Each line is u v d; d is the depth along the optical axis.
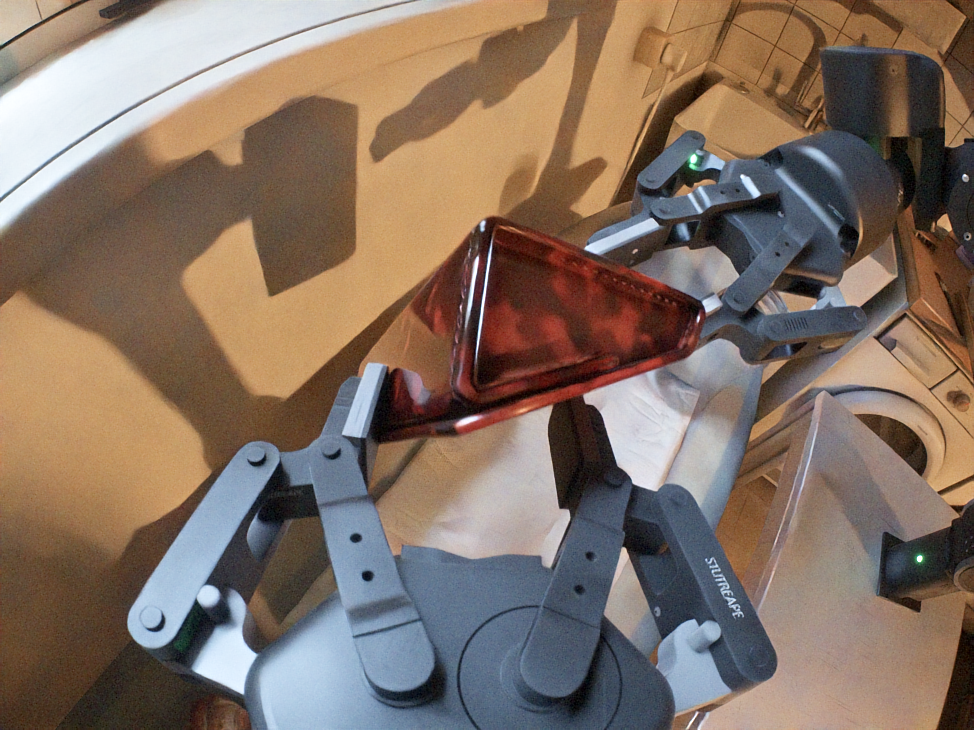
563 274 0.106
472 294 0.090
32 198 0.111
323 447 0.106
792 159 0.176
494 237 0.094
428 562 0.088
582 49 0.471
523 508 0.371
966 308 0.631
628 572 0.354
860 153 0.158
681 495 0.110
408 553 0.090
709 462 0.419
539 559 0.094
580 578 0.083
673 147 0.197
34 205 0.111
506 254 0.100
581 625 0.072
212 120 0.165
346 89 0.255
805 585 0.328
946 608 0.311
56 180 0.117
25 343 0.155
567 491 0.128
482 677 0.069
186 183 0.202
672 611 0.097
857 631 0.302
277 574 0.316
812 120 0.955
